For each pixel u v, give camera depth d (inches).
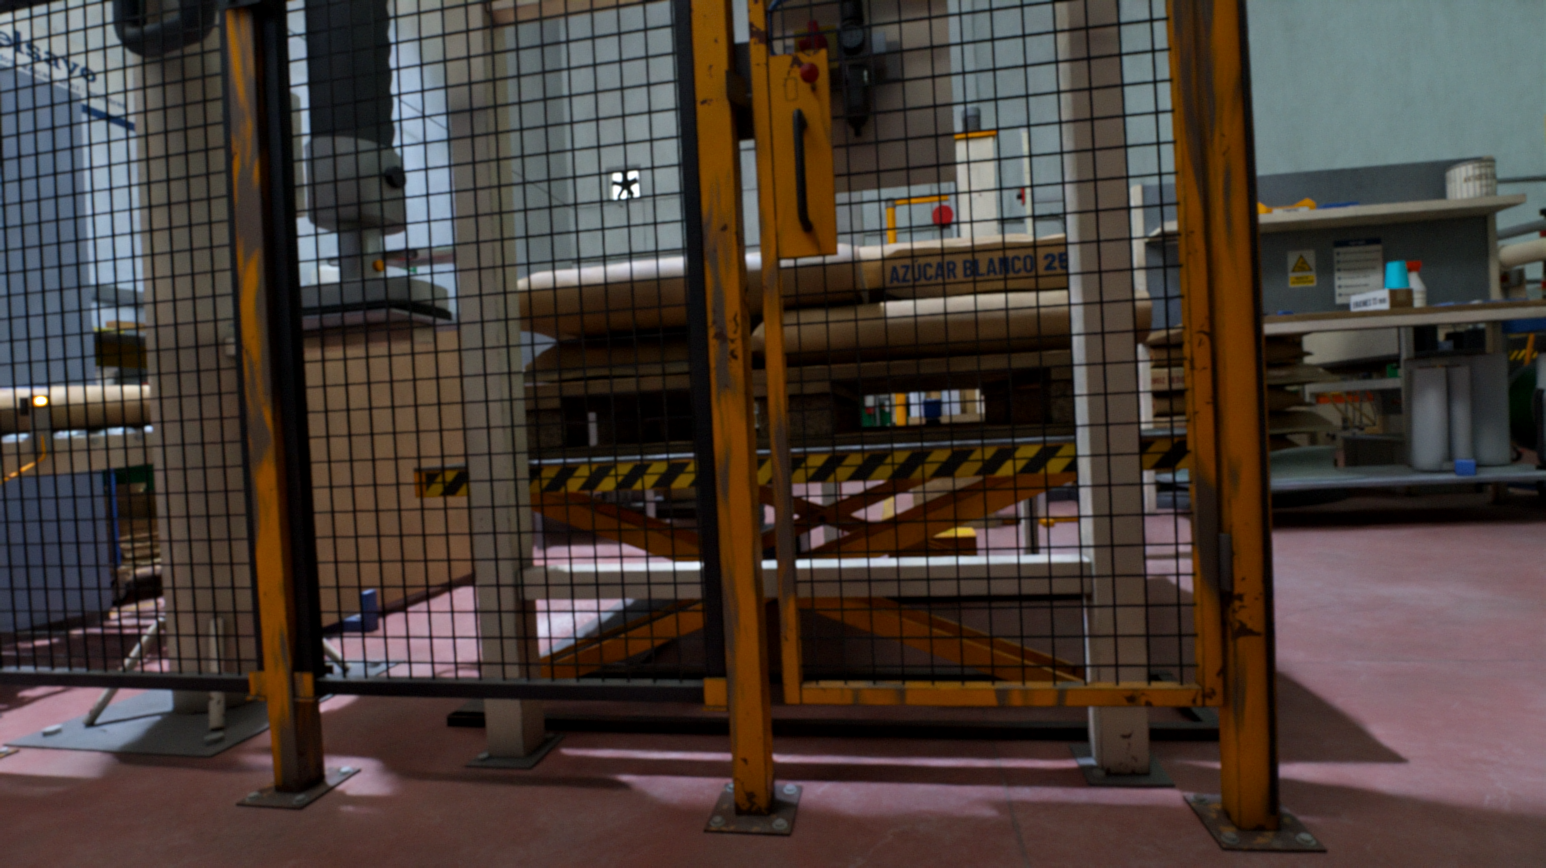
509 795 40.51
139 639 43.85
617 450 51.30
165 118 42.58
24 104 81.06
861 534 52.97
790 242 36.23
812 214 36.02
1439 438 109.01
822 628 70.47
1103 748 39.04
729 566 36.68
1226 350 32.63
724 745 45.69
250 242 40.77
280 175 40.90
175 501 54.09
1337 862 30.55
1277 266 124.95
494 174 44.49
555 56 413.60
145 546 100.13
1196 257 33.19
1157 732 42.96
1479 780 36.11
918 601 78.40
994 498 46.02
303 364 41.87
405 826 37.63
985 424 63.48
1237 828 33.27
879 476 44.71
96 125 167.30
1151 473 128.90
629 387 50.10
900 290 51.49
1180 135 33.17
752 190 404.80
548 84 403.44
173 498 54.08
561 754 45.48
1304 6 356.67
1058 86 34.32
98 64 167.96
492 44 38.96
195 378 54.45
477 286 44.29
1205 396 33.29
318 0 51.80
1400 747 40.14
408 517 90.74
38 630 80.43
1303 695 48.13
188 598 54.23
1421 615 63.50
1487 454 112.91
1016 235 66.90
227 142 41.43
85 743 49.53
